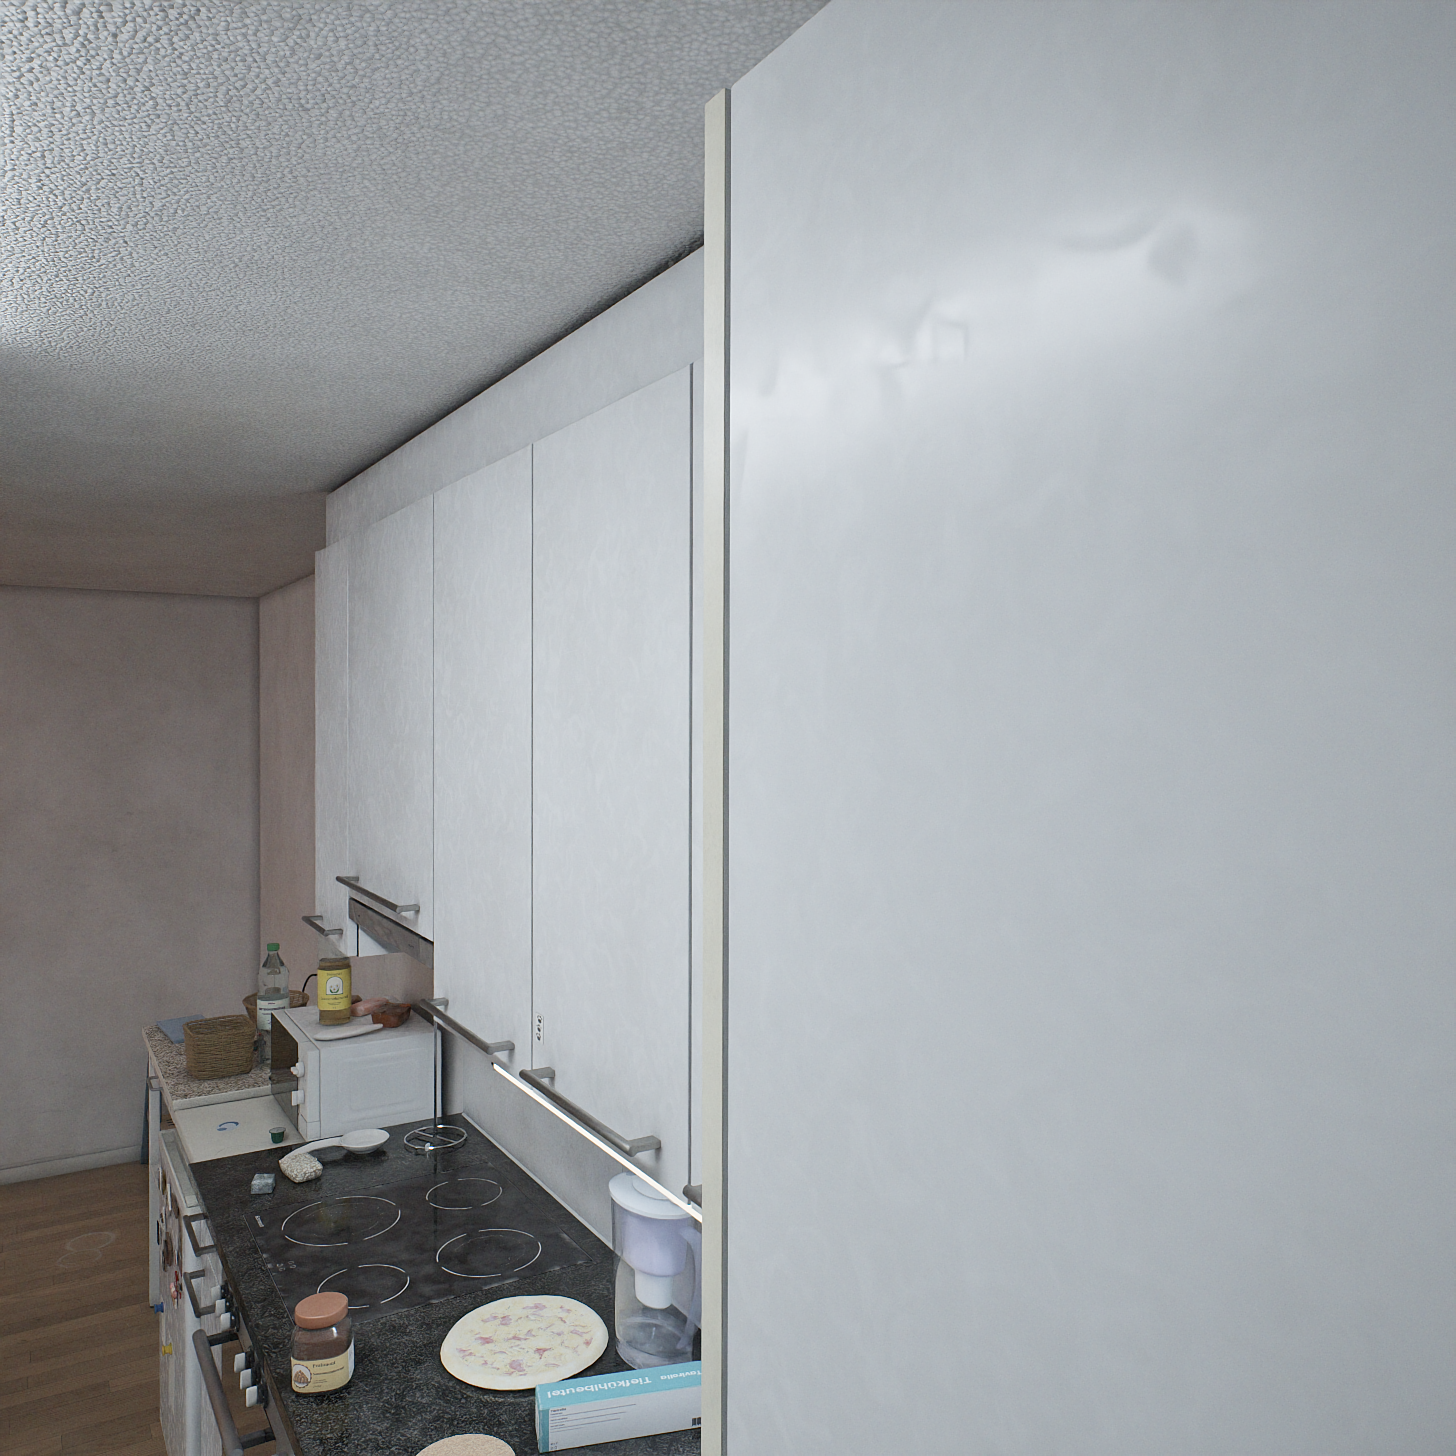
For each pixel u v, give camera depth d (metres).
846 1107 0.555
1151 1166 0.407
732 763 0.641
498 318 1.418
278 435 2.029
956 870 0.490
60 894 4.628
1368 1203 0.342
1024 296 0.456
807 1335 0.583
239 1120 2.851
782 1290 0.601
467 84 0.887
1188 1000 0.394
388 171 1.031
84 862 4.672
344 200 1.090
